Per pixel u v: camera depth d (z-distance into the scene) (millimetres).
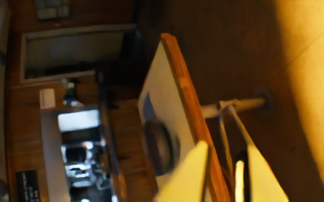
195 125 916
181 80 992
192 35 2385
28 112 3150
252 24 1542
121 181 2744
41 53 4150
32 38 3908
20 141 2949
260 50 1512
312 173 1196
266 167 69
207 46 2147
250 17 1548
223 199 808
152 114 1398
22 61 3460
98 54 4679
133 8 3983
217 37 1973
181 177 68
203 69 2277
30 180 2749
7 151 2844
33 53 4079
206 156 77
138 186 3062
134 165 3177
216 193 813
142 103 1588
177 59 1038
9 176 2712
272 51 1410
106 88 3128
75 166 5264
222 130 1464
